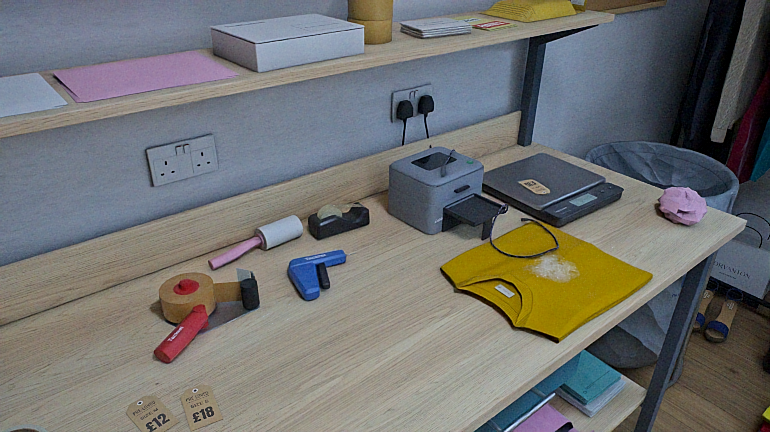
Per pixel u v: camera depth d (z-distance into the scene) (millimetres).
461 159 1458
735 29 2176
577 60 2039
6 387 948
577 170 1652
